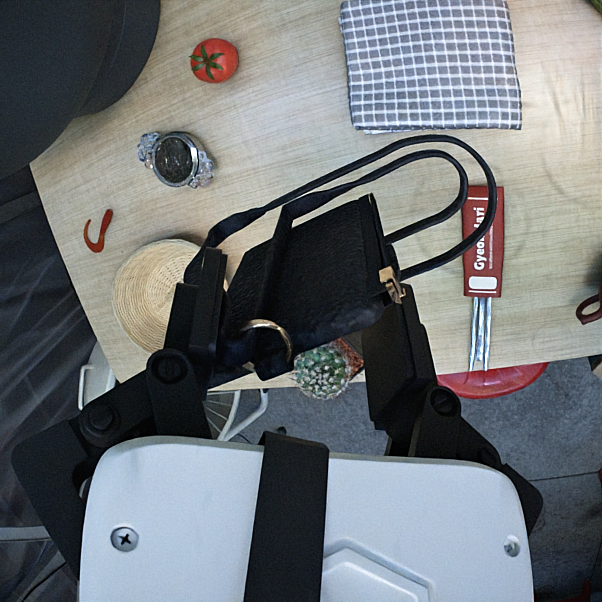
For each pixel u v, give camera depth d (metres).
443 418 0.127
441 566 0.083
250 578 0.071
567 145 0.431
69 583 1.586
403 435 0.139
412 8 0.371
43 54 0.322
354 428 1.691
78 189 0.683
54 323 2.051
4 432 2.373
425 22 0.372
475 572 0.084
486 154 0.471
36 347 2.207
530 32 0.389
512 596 0.081
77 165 0.663
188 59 0.531
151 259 0.660
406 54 0.396
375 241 0.178
